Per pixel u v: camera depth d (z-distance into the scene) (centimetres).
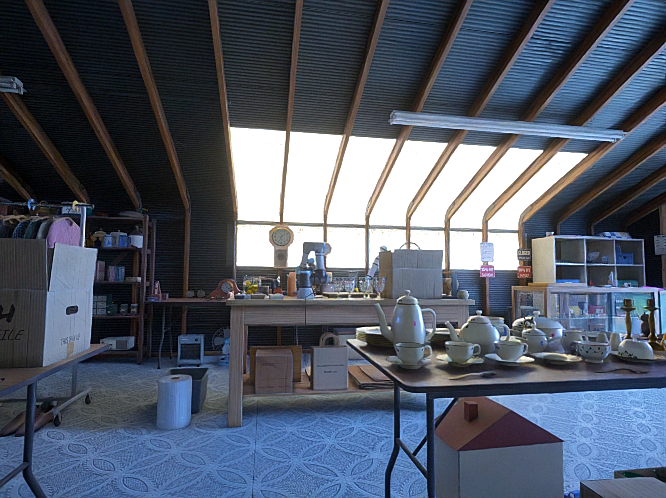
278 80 342.4
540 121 408.0
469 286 568.0
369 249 535.3
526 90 368.3
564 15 302.7
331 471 199.3
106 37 298.4
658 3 297.7
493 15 299.0
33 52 306.0
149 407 294.2
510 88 365.2
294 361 297.5
